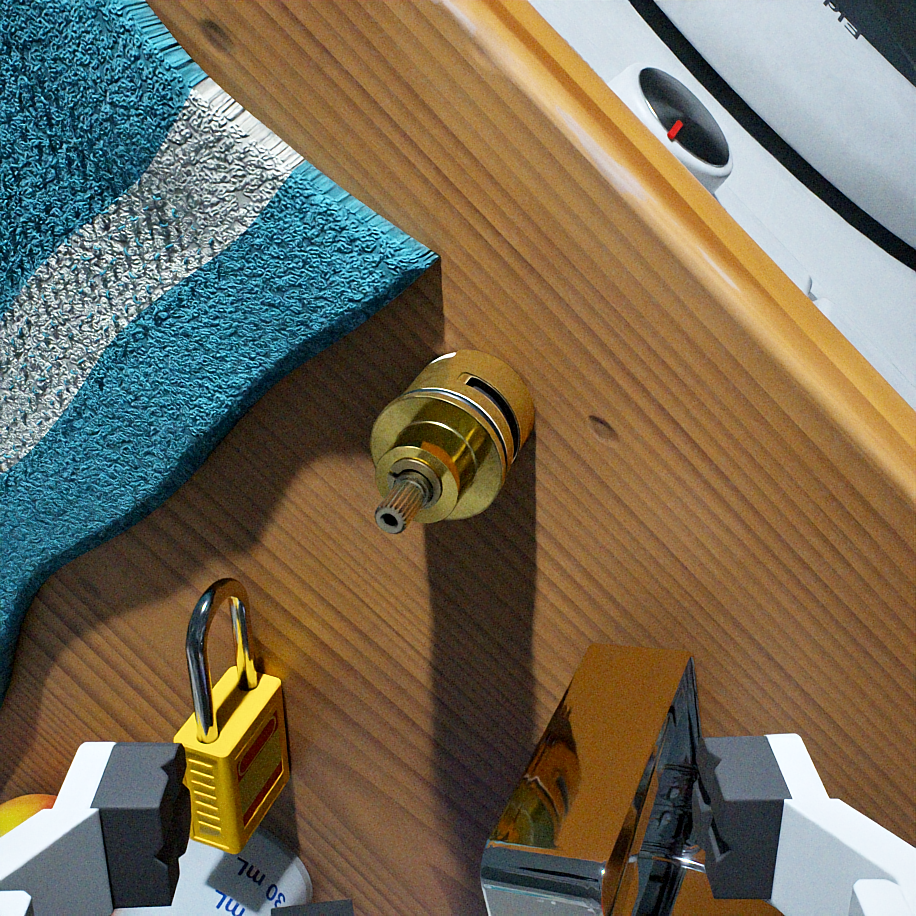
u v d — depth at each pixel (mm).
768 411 291
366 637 381
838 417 285
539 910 252
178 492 378
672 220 278
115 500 380
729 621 327
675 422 302
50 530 399
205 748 379
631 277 286
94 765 174
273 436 352
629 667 306
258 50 291
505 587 350
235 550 382
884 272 509
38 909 159
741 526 310
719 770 174
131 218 323
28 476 391
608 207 279
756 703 338
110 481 377
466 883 426
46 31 302
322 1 279
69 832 161
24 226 339
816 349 291
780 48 478
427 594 362
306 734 416
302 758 424
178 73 291
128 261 332
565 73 283
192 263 324
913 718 321
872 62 492
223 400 341
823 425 288
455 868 424
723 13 476
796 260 442
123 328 344
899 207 510
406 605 368
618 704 293
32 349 363
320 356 331
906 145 497
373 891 449
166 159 306
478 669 370
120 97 302
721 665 336
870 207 511
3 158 330
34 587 418
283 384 341
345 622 381
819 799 167
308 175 298
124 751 177
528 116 275
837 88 483
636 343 294
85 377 360
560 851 251
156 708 440
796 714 335
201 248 320
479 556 347
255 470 362
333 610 380
